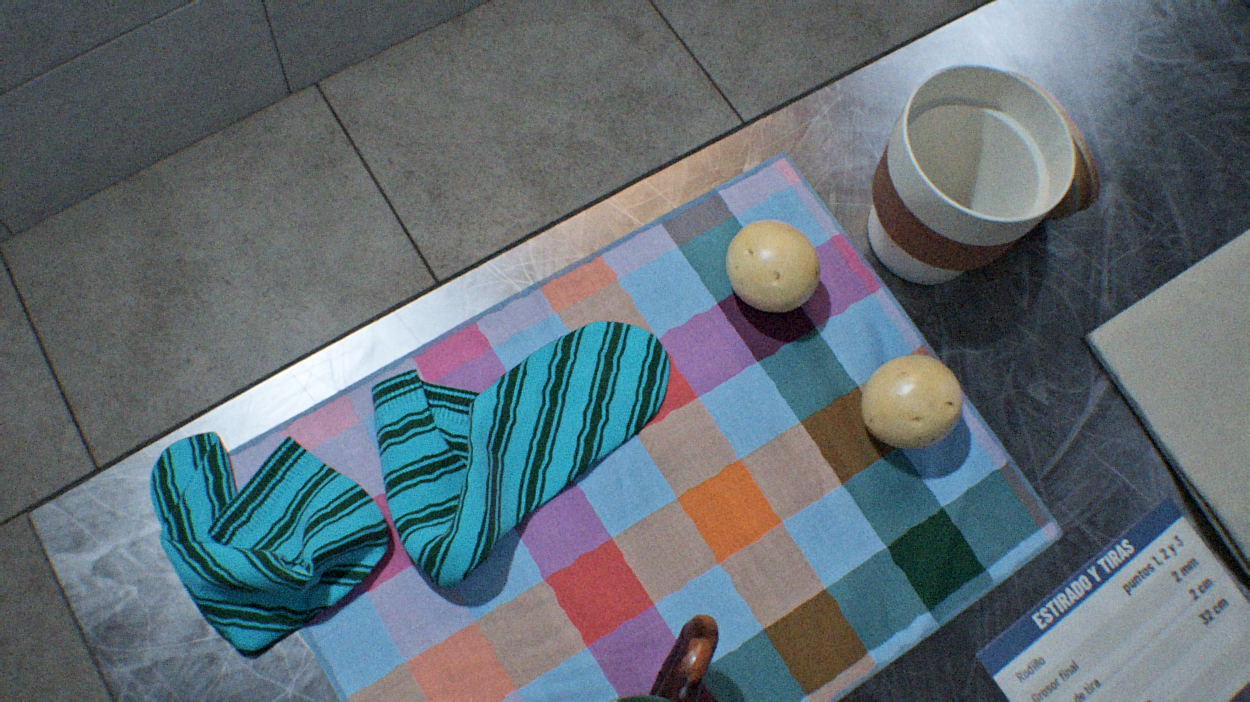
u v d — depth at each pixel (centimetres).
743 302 61.1
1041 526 58.0
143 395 145.3
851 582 56.2
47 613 134.4
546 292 60.4
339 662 52.8
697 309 60.8
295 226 155.5
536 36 169.6
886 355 60.7
